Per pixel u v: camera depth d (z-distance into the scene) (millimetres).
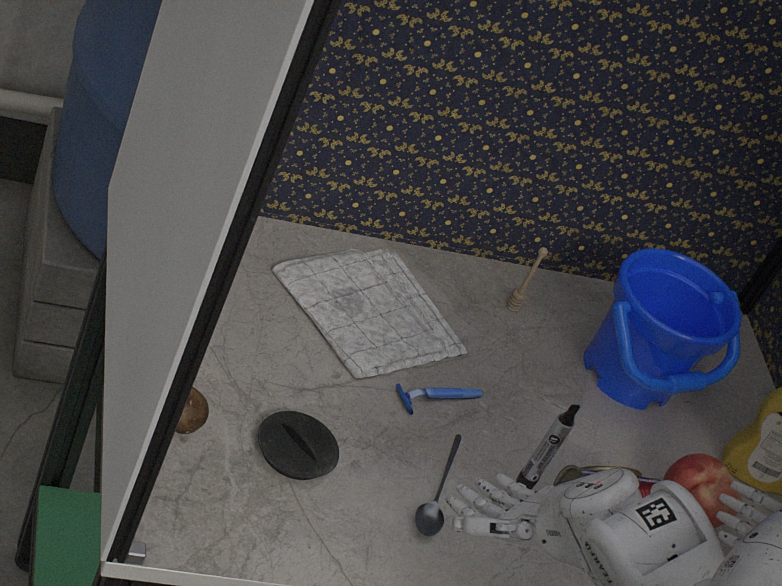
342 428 1829
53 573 2258
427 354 1945
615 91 1934
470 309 2050
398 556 1716
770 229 2122
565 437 1738
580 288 2150
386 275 2030
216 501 1696
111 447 1643
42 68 2991
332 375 1887
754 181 2055
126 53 2359
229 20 1378
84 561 2289
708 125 1981
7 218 3106
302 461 1749
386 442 1834
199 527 1664
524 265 2150
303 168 2002
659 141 1997
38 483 2383
